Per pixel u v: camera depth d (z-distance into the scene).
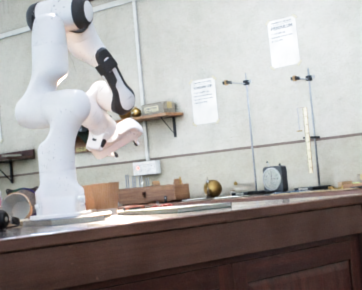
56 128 2.690
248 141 5.687
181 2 6.036
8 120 7.282
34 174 7.079
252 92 5.660
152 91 6.226
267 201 2.881
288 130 5.485
